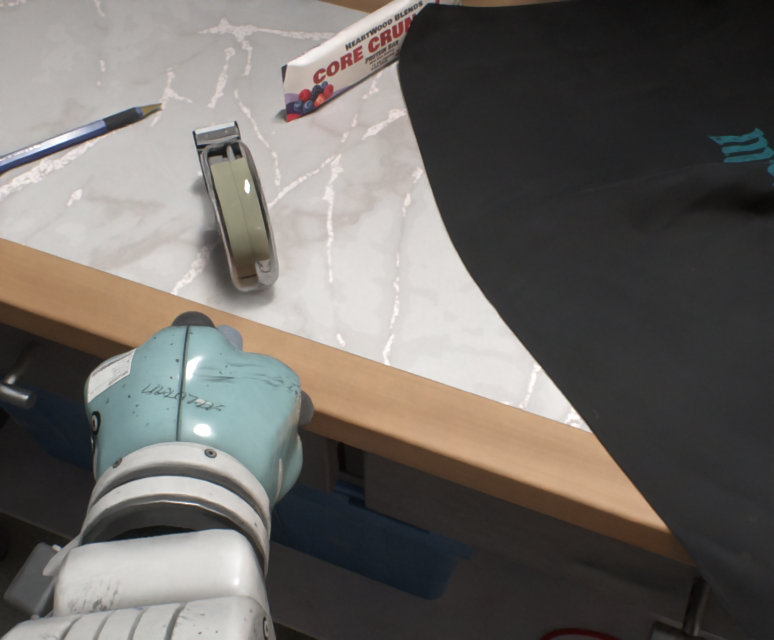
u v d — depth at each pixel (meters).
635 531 0.463
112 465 0.309
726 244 0.540
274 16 0.656
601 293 0.523
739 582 0.442
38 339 0.635
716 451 0.470
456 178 0.570
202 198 0.567
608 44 0.634
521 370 0.499
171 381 0.324
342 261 0.540
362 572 1.131
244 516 0.297
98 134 0.593
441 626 1.115
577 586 1.138
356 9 0.660
